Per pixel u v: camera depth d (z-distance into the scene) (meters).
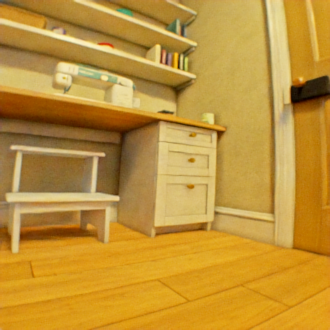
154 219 1.062
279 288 0.556
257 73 1.147
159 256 0.803
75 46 1.186
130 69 1.457
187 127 1.189
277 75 1.030
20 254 0.746
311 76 0.916
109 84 1.160
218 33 1.413
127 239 1.021
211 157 1.260
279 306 0.468
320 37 0.897
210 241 1.026
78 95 1.365
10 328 0.364
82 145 1.362
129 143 1.372
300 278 0.616
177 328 0.391
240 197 1.169
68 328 0.377
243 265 0.725
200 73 1.531
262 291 0.540
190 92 1.604
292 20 0.995
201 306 0.471
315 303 0.476
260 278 0.620
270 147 1.056
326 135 0.864
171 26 1.602
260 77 1.130
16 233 0.765
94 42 1.431
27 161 1.206
